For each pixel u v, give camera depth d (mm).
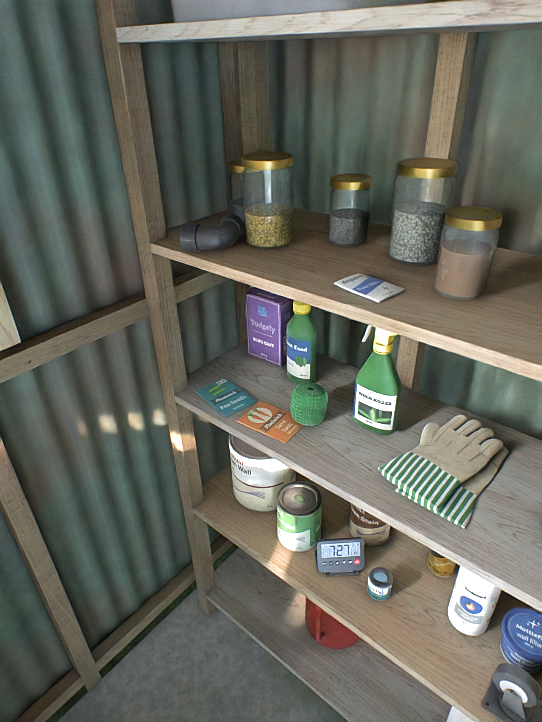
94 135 963
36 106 853
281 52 1051
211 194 1235
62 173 937
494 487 876
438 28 509
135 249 1105
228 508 1336
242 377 1190
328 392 1129
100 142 975
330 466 930
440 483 854
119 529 1383
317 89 1032
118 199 1039
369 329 928
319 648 1408
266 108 1055
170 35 695
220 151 1205
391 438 992
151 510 1468
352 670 1357
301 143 1128
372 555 1202
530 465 919
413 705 1281
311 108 1058
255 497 1297
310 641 1426
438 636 1034
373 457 948
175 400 1142
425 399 1097
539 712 910
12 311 941
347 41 948
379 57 921
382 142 994
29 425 1065
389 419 976
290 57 1042
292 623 1472
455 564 1126
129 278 1132
